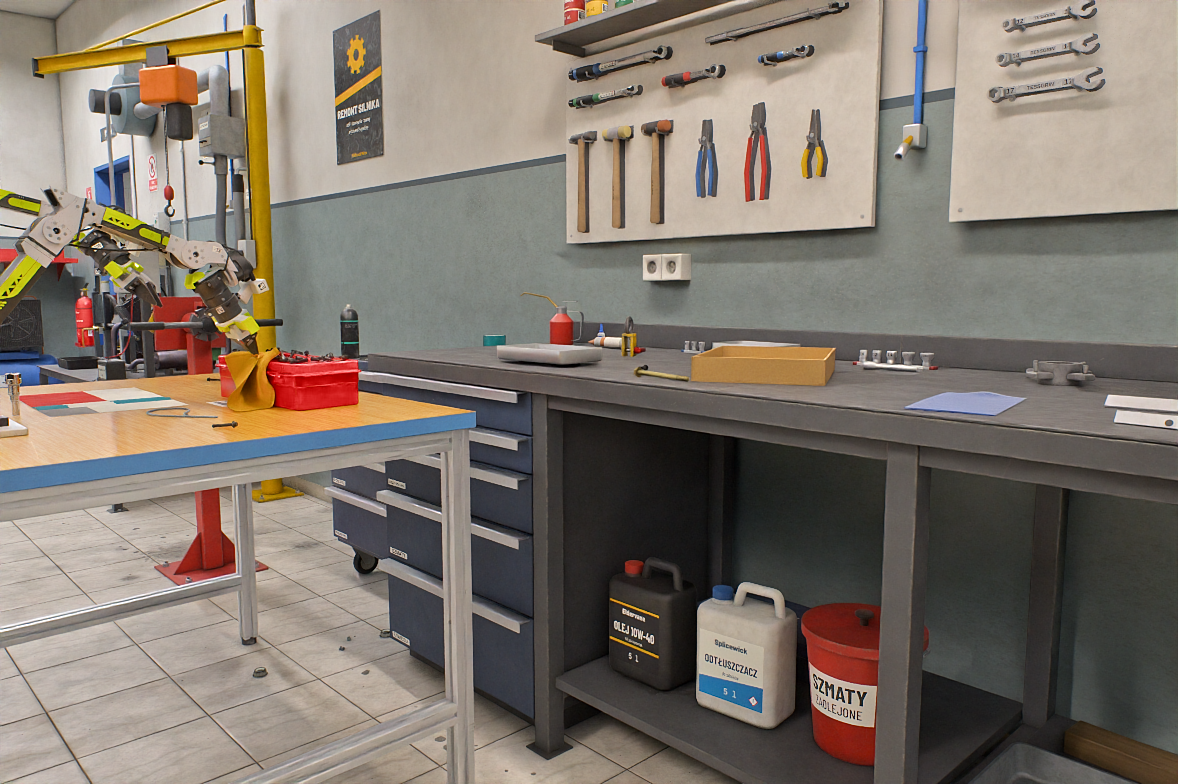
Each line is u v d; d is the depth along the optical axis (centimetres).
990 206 185.0
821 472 224.8
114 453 130.5
